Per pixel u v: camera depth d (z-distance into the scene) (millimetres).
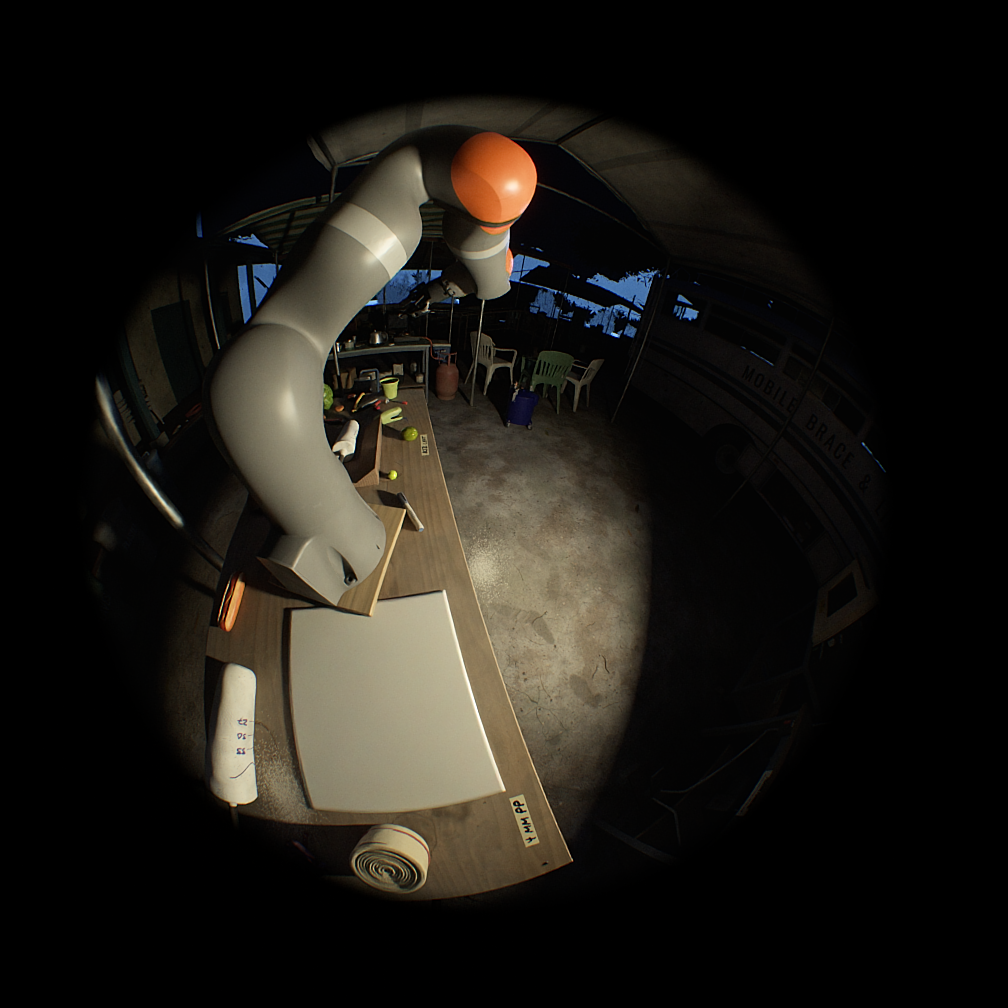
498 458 2148
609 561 1521
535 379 2705
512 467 2084
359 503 415
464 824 159
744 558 1682
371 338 2007
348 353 1992
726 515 2153
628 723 794
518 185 124
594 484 2089
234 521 1261
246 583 368
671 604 1308
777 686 534
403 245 161
